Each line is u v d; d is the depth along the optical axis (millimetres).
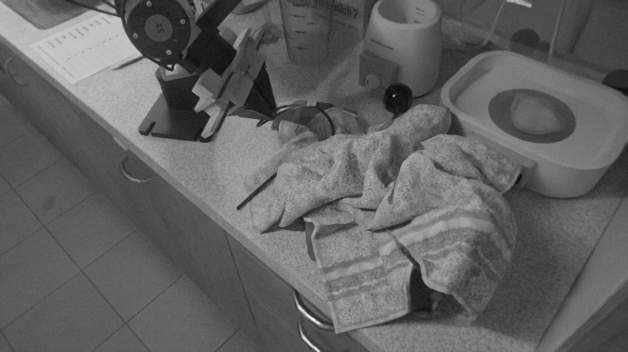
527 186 623
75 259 1651
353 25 900
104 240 1702
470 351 489
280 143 703
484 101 687
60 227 1753
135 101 810
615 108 650
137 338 1441
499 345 492
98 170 1447
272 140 725
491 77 725
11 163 2005
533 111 664
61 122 1393
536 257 561
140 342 1432
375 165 530
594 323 303
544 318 509
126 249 1670
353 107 769
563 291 529
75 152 1574
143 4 433
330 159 552
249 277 893
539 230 587
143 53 454
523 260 559
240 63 561
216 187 664
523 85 708
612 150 574
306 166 601
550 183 594
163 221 1182
